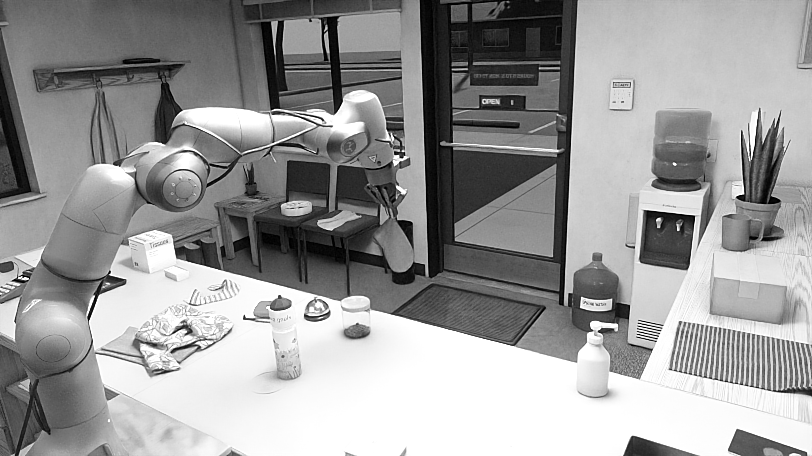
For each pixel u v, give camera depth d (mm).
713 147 3157
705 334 1595
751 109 3016
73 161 3924
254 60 4872
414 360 1537
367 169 1404
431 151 4203
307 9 4348
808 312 1695
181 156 1029
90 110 3975
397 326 1723
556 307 3902
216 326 1695
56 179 3846
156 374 1526
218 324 1705
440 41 4039
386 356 1563
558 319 3737
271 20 4570
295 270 4746
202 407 1377
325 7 4261
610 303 3481
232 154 1124
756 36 2917
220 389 1446
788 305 1743
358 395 1396
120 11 4061
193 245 4376
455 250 4459
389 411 1331
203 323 1692
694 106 3157
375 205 4585
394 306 4025
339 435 1257
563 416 1286
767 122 2993
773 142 2184
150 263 2212
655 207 3080
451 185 4325
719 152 3153
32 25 3605
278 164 5057
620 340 3451
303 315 1820
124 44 4116
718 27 2995
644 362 3212
